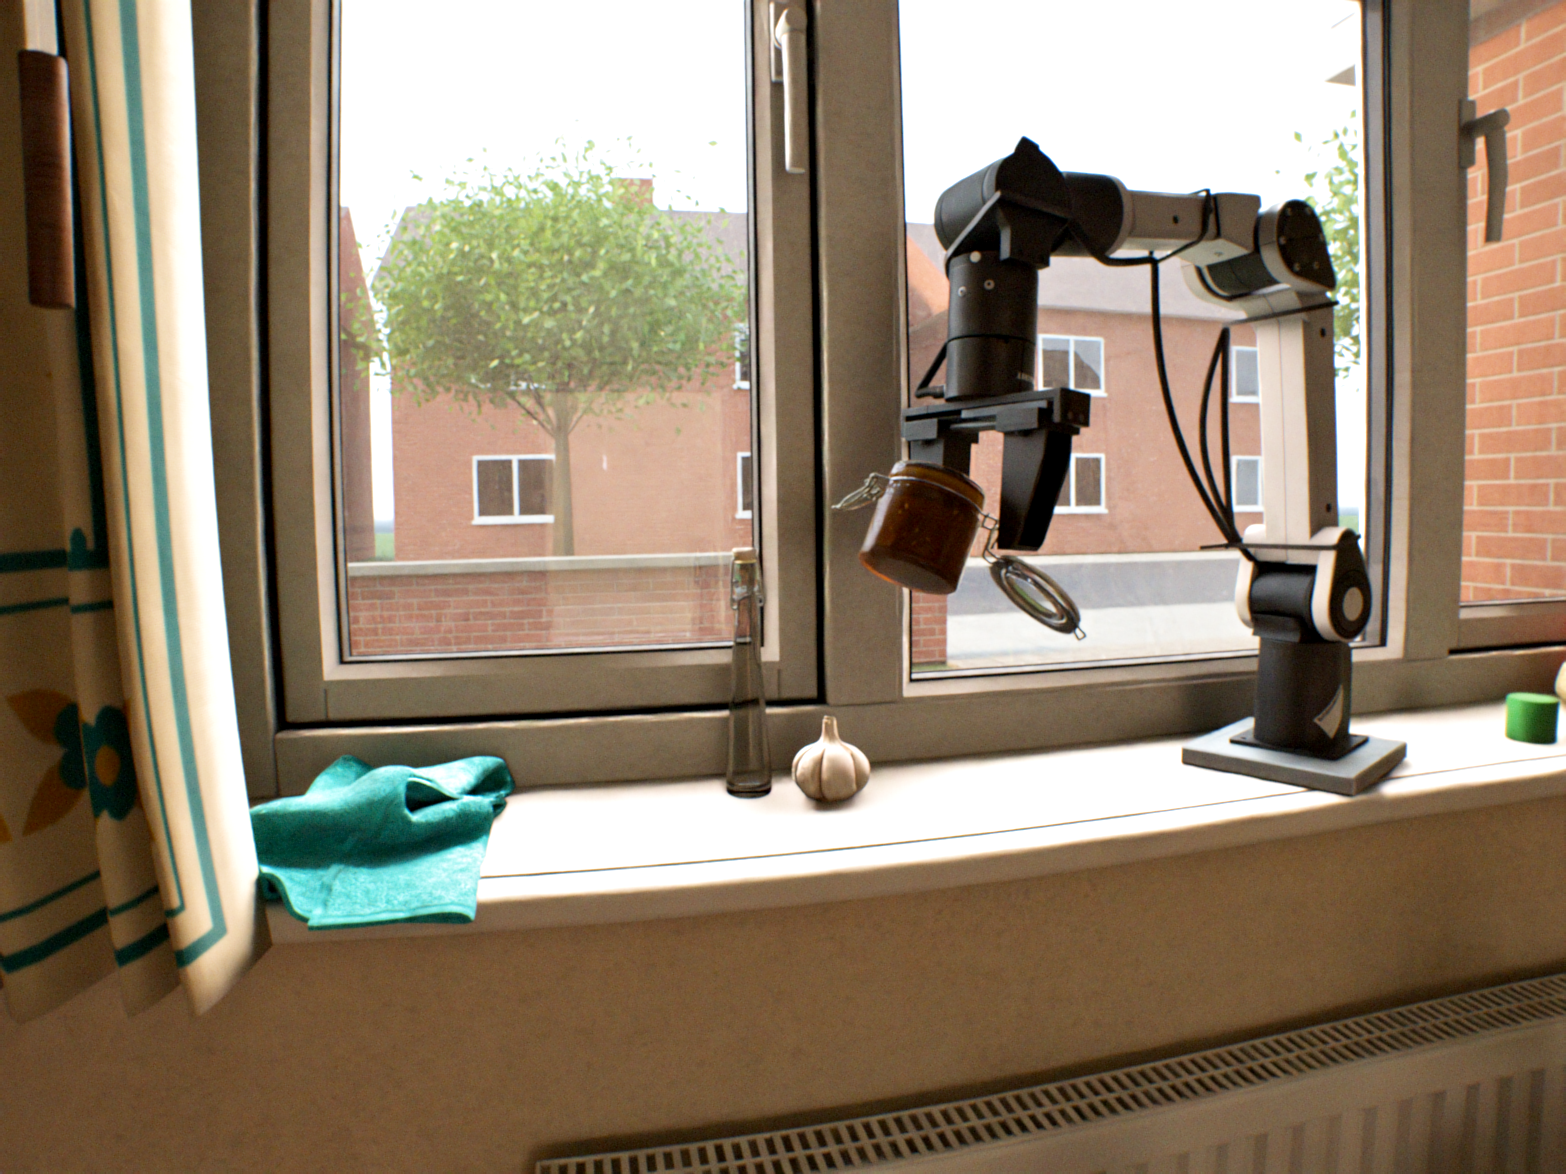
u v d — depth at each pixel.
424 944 0.544
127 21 0.399
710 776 0.757
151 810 0.405
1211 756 0.727
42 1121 0.505
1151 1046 0.658
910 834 0.612
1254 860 0.663
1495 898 0.721
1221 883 0.658
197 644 0.448
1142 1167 0.583
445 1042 0.551
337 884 0.509
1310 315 0.675
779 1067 0.597
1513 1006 0.674
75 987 0.431
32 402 0.422
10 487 0.408
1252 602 0.743
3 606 0.403
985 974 0.623
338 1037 0.537
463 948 0.549
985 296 0.559
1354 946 0.692
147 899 0.427
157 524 0.419
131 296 0.402
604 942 0.567
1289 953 0.678
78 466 0.395
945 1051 0.622
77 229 0.396
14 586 0.409
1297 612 0.703
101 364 0.386
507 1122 0.563
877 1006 0.608
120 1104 0.513
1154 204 0.609
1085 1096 0.604
